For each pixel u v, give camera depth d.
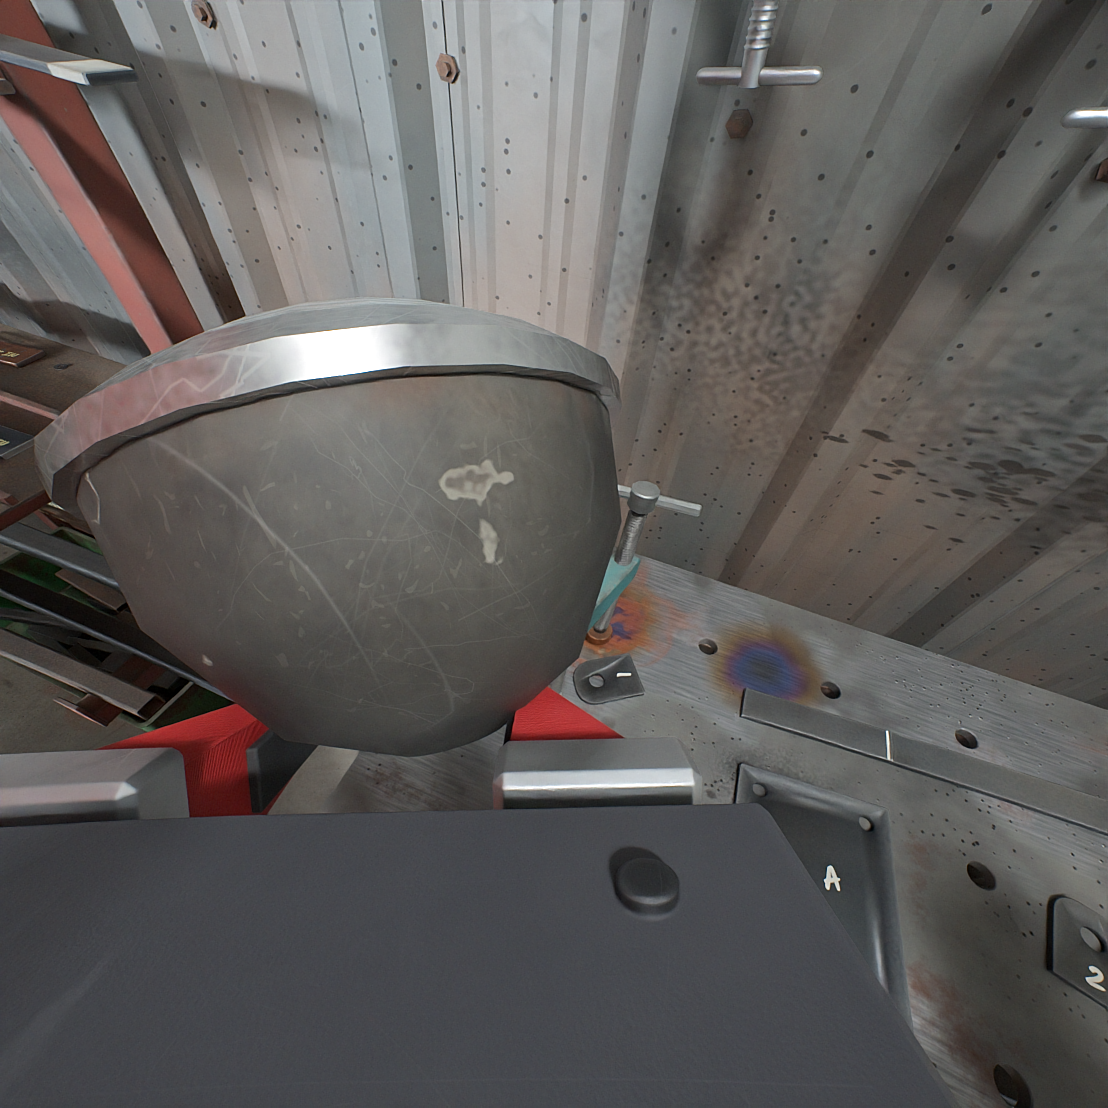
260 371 0.069
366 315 0.076
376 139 0.467
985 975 0.325
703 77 0.291
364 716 0.087
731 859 0.057
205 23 0.481
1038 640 0.626
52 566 1.408
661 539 0.744
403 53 0.425
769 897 0.052
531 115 0.436
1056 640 0.619
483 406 0.081
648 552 0.775
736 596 0.499
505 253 0.529
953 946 0.332
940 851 0.366
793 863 0.056
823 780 0.392
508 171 0.473
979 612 0.596
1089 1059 0.307
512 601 0.088
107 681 0.772
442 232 0.532
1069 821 0.383
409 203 0.500
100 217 0.559
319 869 0.057
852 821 0.368
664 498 0.334
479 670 0.089
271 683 0.085
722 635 0.470
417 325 0.074
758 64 0.280
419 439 0.077
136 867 0.058
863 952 0.321
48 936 0.050
